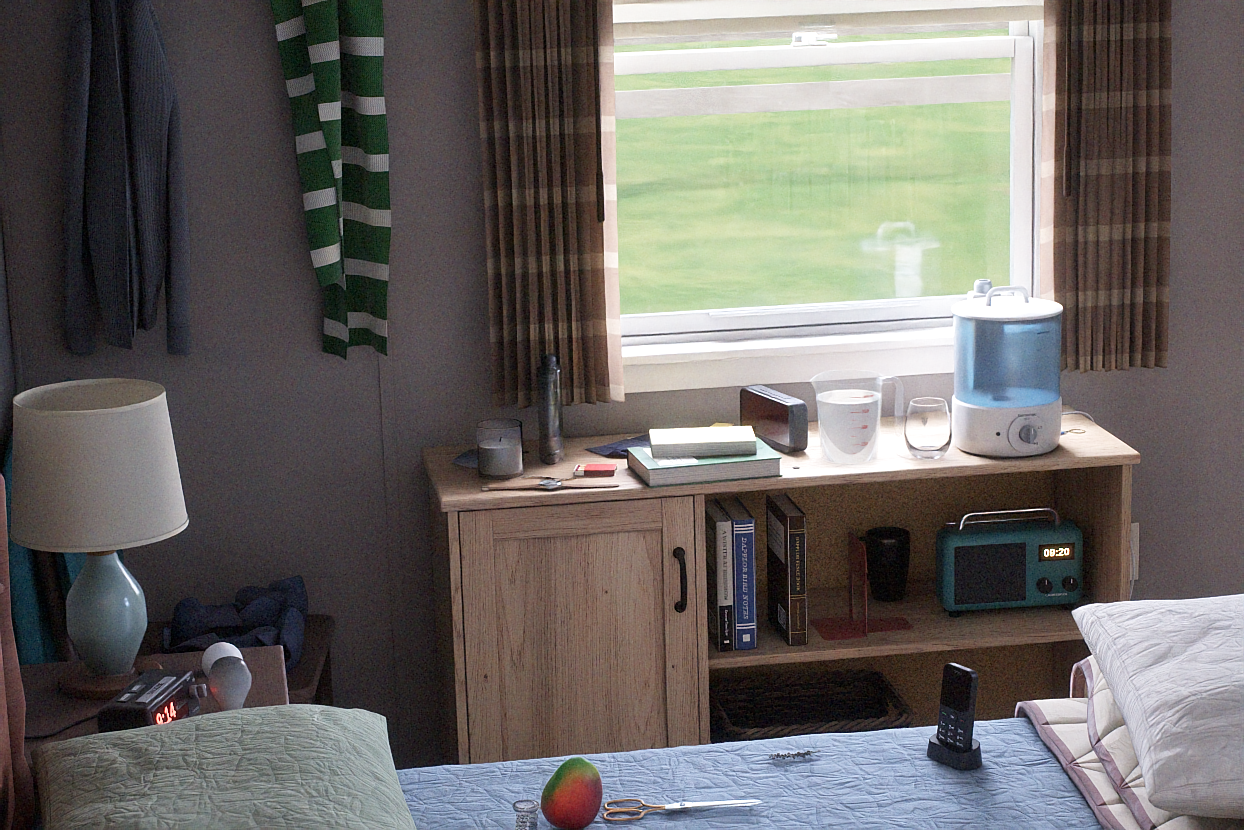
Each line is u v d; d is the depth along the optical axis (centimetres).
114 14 440.0
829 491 488.9
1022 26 487.1
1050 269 481.0
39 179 454.9
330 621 462.9
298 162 453.0
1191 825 305.3
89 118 442.7
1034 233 492.0
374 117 452.2
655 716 454.2
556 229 461.6
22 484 366.8
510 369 466.6
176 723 327.4
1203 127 486.7
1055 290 479.0
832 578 492.8
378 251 460.4
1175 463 500.7
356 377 471.6
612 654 450.4
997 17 477.5
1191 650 325.6
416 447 476.2
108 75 439.5
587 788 321.6
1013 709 504.7
